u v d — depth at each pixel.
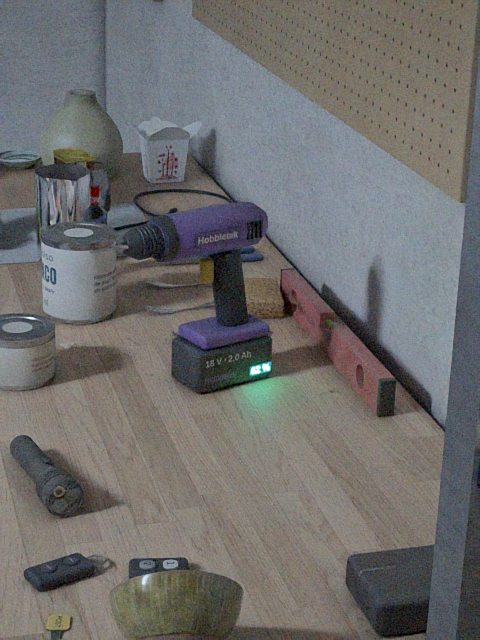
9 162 2.865
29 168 2.901
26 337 1.835
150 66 3.450
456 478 0.693
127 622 1.245
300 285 2.120
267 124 2.493
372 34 1.915
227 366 1.865
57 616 1.354
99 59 4.071
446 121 1.694
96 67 4.077
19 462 1.632
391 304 1.958
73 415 1.786
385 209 1.955
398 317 1.935
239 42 2.580
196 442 1.724
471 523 0.685
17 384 1.846
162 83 3.328
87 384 1.879
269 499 1.592
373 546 1.501
